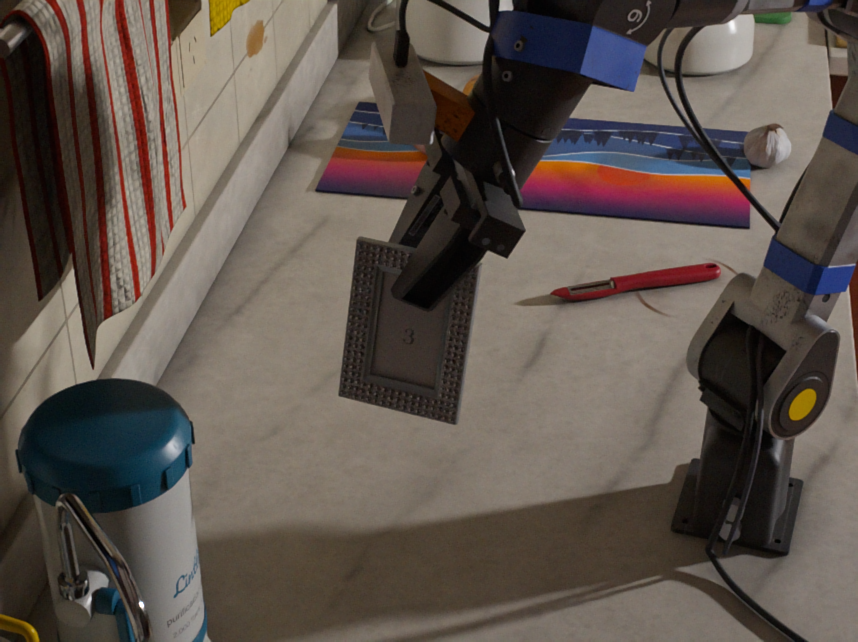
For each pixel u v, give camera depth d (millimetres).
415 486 1226
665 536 1177
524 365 1366
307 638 1087
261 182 1615
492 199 885
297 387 1338
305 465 1248
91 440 896
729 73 1880
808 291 1090
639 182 1642
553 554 1160
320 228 1567
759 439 1091
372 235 1555
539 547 1167
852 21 1014
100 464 880
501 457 1257
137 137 1059
